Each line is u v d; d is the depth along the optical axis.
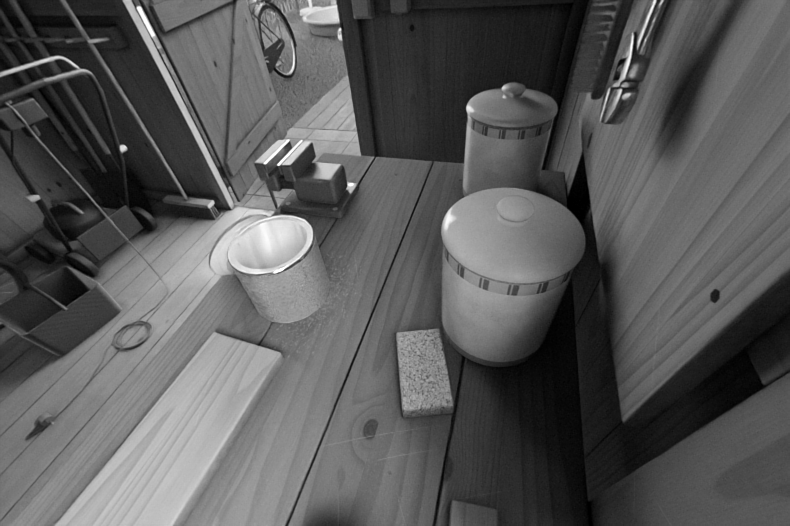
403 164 0.856
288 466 0.408
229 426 0.423
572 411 0.425
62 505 0.401
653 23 0.255
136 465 0.401
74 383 1.508
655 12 0.252
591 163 0.503
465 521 0.344
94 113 2.096
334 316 0.554
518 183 0.652
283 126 2.947
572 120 1.036
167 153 2.160
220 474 0.408
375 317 0.546
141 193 2.251
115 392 1.462
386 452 0.410
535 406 0.433
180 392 0.459
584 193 0.711
